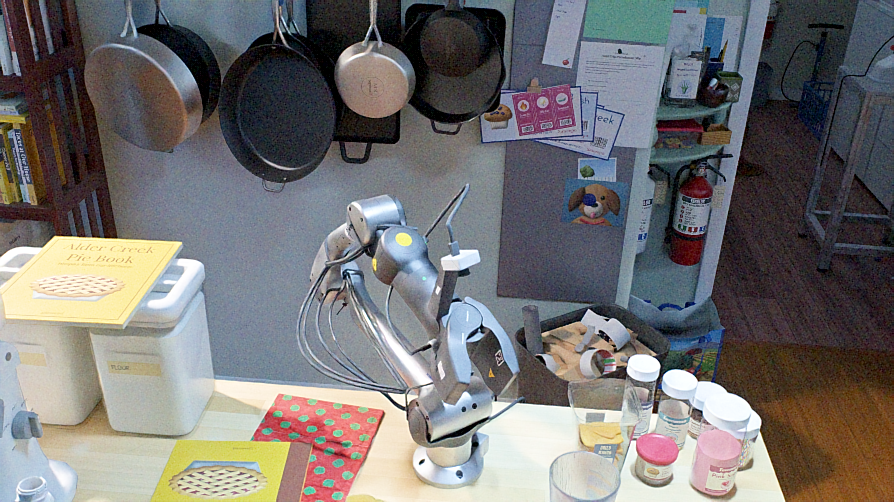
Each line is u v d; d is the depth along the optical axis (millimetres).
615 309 2479
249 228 2528
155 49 2041
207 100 2254
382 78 2026
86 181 2359
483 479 1218
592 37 2154
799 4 5748
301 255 2555
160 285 1219
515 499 1184
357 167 2401
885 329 3326
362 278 1412
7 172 2216
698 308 2849
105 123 2410
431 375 1145
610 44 2160
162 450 1255
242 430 1300
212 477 1189
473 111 2116
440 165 2375
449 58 2006
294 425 1307
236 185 2464
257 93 2147
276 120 2143
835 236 3642
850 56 4894
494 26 2086
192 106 2100
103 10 2255
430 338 1161
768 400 2898
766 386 2969
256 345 2730
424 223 2465
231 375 2798
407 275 1167
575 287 2505
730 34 2643
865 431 2763
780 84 6014
